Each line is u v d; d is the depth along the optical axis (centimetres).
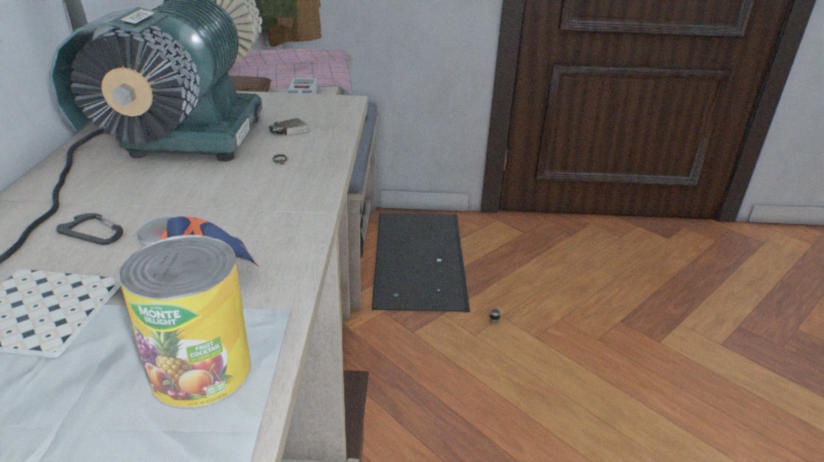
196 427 42.3
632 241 233.5
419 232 233.2
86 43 67.2
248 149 83.2
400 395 162.4
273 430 42.6
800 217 246.8
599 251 226.6
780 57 213.1
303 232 65.2
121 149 81.8
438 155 237.5
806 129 228.3
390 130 232.5
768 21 208.3
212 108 78.9
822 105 223.3
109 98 64.8
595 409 160.4
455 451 147.5
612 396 164.5
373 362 172.8
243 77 121.8
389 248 222.9
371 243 226.4
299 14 181.8
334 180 76.0
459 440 150.4
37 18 76.5
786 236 240.4
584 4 206.4
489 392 164.4
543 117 228.4
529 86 222.3
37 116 77.3
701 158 234.0
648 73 217.3
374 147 231.8
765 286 210.8
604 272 215.0
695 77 217.9
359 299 190.1
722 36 211.3
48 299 52.5
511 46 213.3
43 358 47.7
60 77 64.2
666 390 167.1
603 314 194.7
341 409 83.0
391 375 168.6
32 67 75.9
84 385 45.4
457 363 173.5
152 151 79.1
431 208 248.7
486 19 210.1
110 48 62.2
